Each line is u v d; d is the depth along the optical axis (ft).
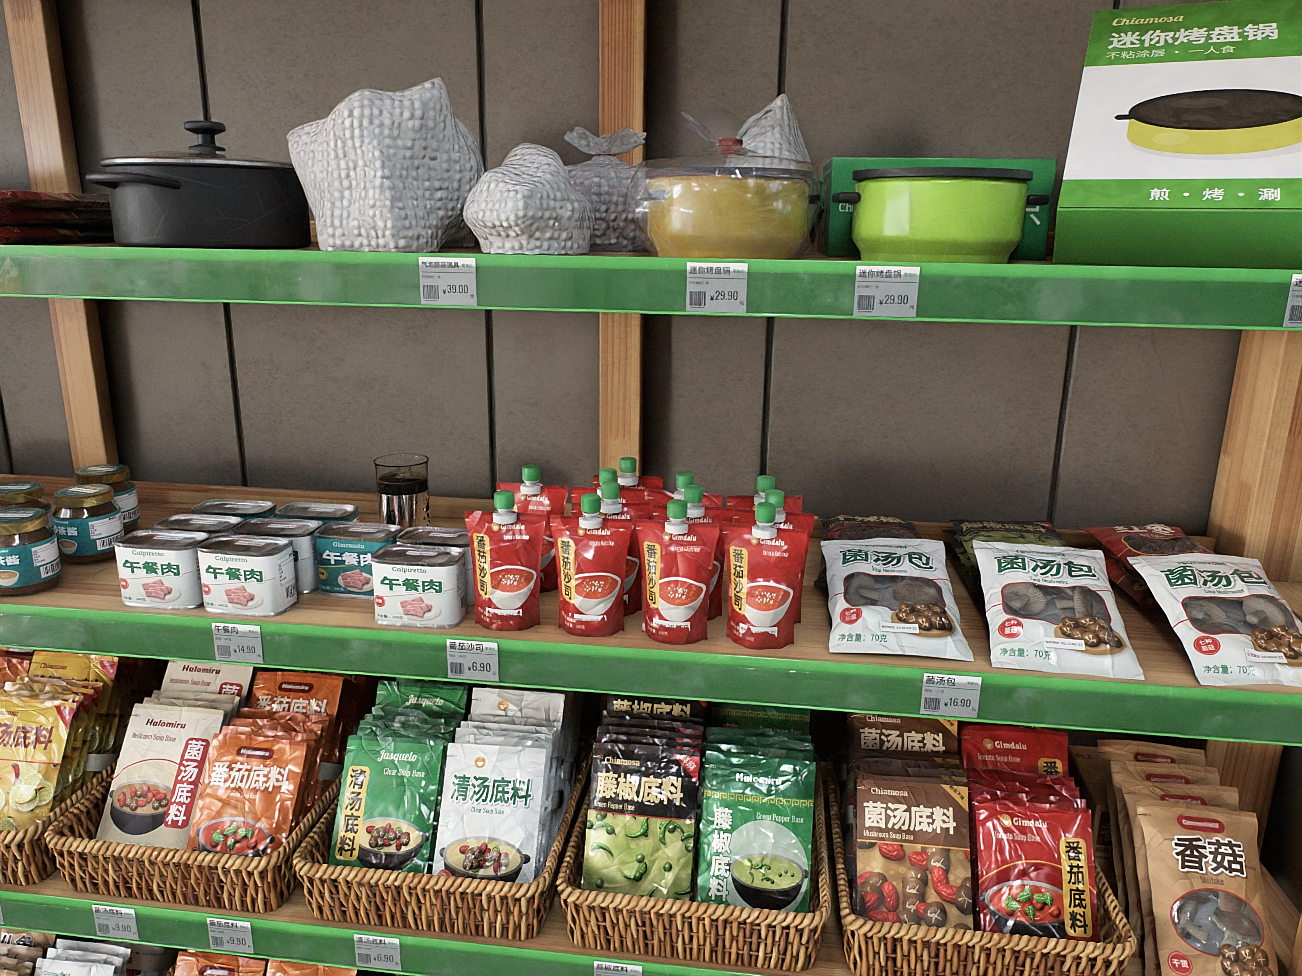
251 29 4.327
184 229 3.153
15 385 4.957
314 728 4.161
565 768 4.259
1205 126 2.884
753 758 3.742
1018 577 3.418
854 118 4.091
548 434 4.644
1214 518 4.239
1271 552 3.952
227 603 3.462
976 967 3.410
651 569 3.263
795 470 4.529
